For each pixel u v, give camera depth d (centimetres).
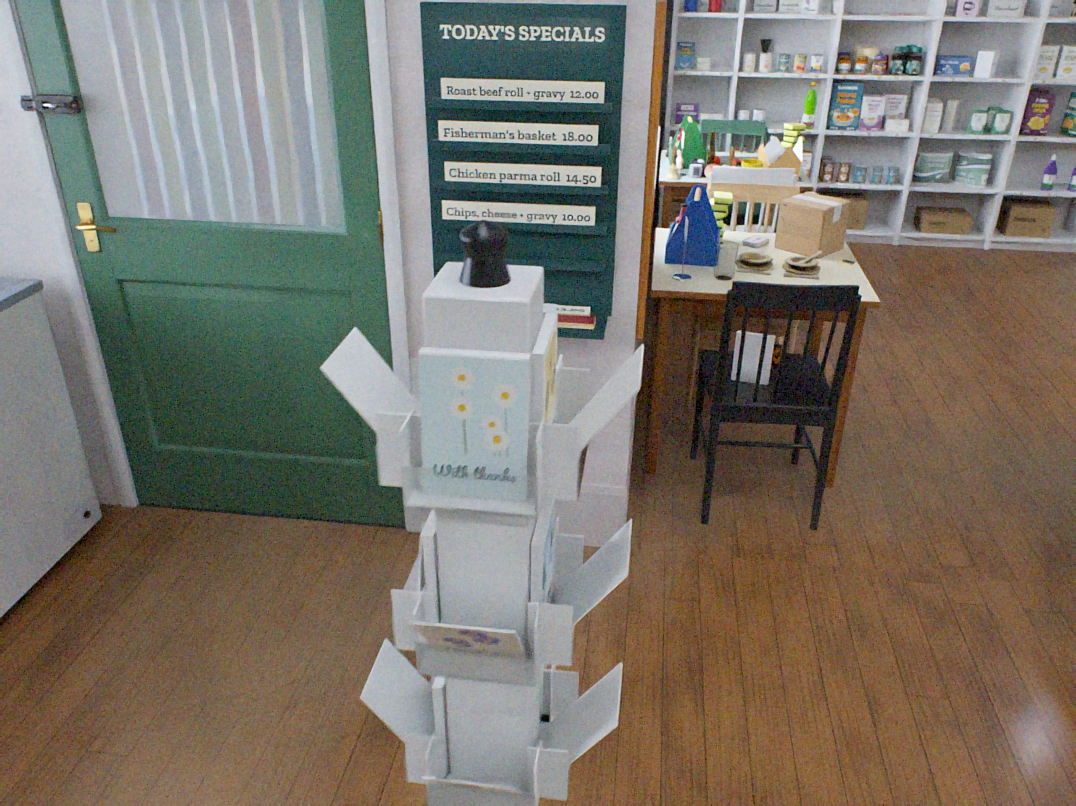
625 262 247.2
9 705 229.9
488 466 101.7
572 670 242.5
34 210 264.3
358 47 230.2
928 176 581.5
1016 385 404.2
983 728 225.4
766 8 562.1
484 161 237.8
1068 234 593.5
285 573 279.1
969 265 558.7
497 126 229.3
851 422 371.3
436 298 96.2
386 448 103.9
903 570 282.8
